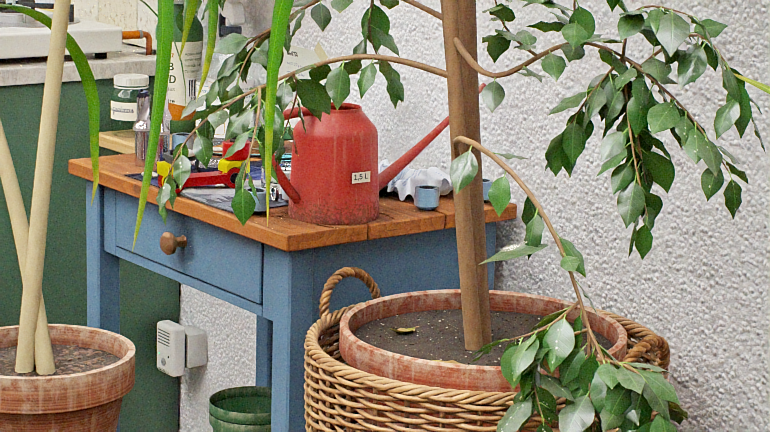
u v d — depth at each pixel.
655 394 1.898
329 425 2.155
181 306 3.394
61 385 1.994
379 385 2.067
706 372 2.339
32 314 2.059
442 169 2.727
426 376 2.092
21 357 2.070
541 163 2.551
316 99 2.145
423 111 2.749
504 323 2.348
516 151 2.590
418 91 2.753
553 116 2.519
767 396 2.262
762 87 1.892
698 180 2.314
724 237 2.289
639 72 1.965
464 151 2.144
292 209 2.439
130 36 3.287
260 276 2.452
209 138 2.121
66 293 3.236
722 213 2.288
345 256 2.442
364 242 2.457
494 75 2.053
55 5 1.969
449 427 2.116
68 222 3.211
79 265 3.241
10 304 3.172
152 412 3.397
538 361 1.933
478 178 2.206
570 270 1.914
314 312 2.428
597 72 2.440
